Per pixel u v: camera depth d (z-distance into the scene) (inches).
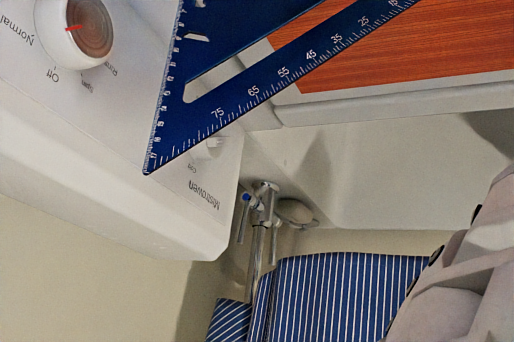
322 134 41.89
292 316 26.87
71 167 15.18
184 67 12.24
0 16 12.93
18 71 13.32
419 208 43.88
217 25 12.75
